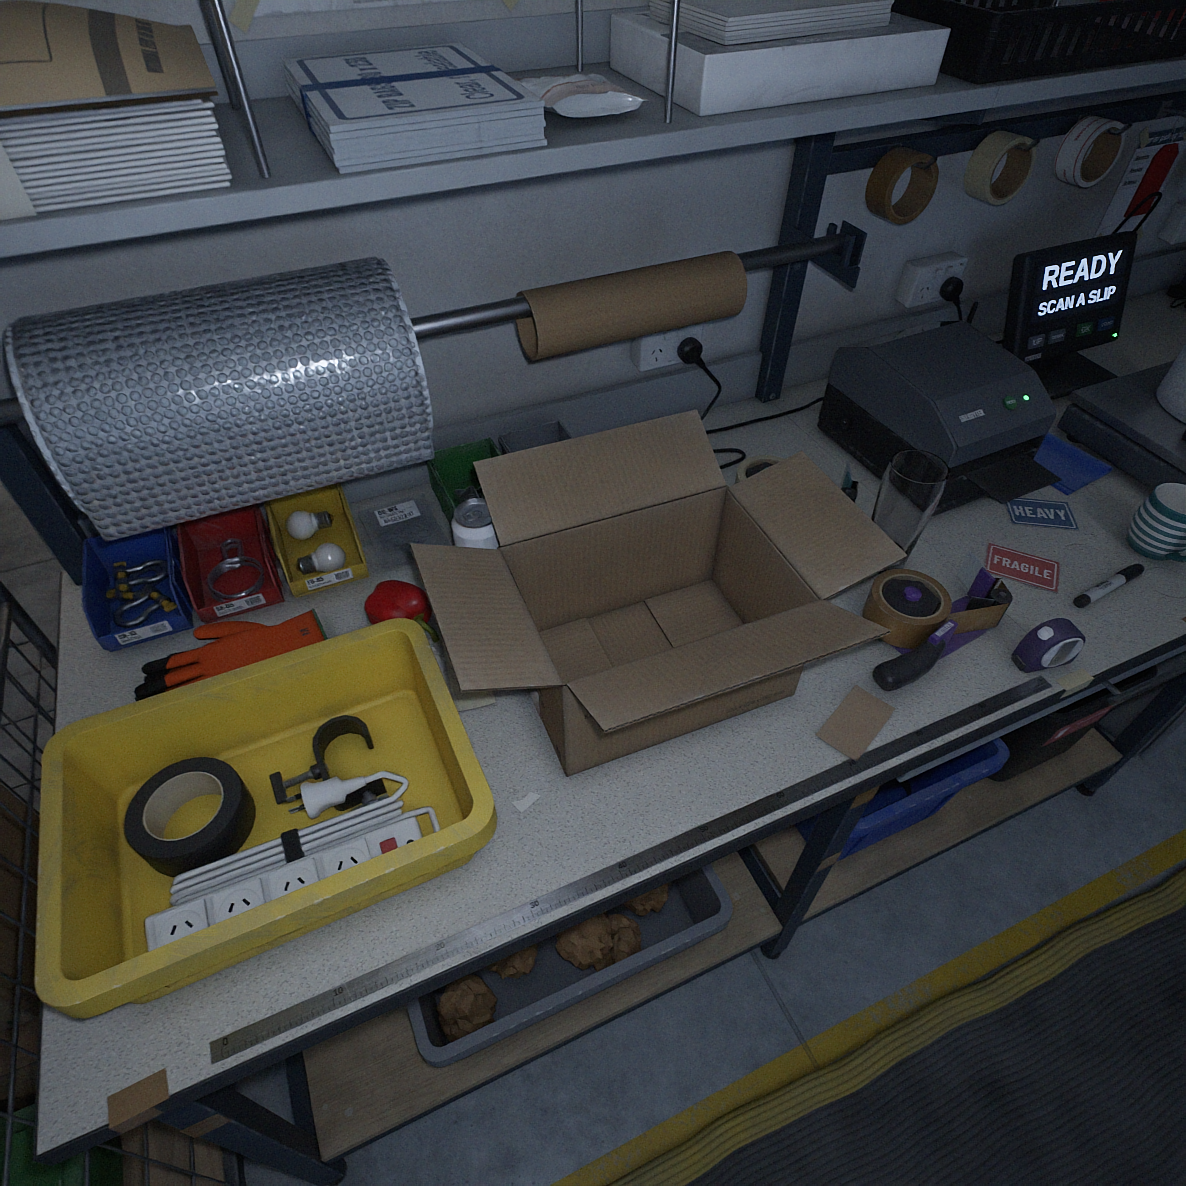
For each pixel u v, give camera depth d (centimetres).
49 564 238.5
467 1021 126.7
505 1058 129.2
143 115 56.2
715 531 100.9
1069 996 152.2
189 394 74.4
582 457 92.2
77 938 66.5
